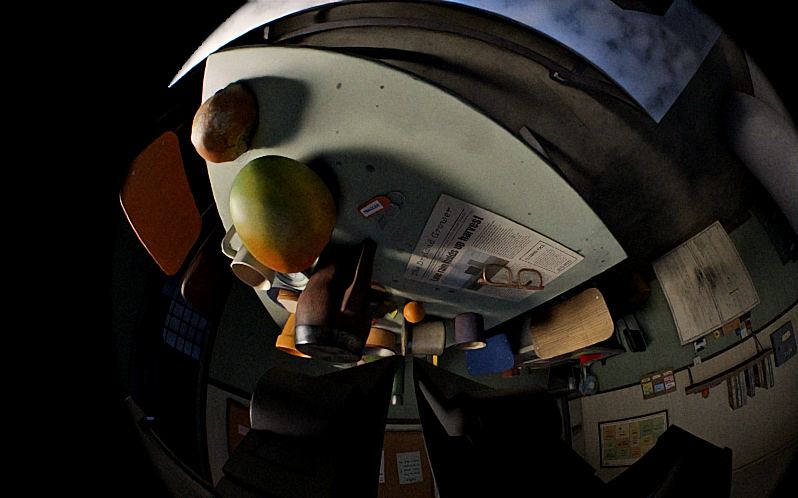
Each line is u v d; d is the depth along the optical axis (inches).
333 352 9.79
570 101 22.76
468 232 11.93
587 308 28.58
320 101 4.40
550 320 34.06
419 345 20.76
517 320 49.17
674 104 15.62
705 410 35.24
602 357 71.71
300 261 6.85
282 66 2.22
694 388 38.63
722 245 34.93
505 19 4.49
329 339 8.91
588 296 28.62
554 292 19.45
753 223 25.73
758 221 23.01
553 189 9.41
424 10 9.37
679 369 51.14
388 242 12.40
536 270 15.71
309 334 8.51
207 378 16.08
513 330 49.41
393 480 32.36
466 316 22.40
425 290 18.00
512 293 18.87
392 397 37.26
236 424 17.26
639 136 25.19
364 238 11.83
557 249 13.49
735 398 22.75
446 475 1.98
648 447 48.94
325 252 11.57
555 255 14.08
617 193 39.14
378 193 9.13
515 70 19.17
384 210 10.04
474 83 21.43
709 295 38.89
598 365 83.69
